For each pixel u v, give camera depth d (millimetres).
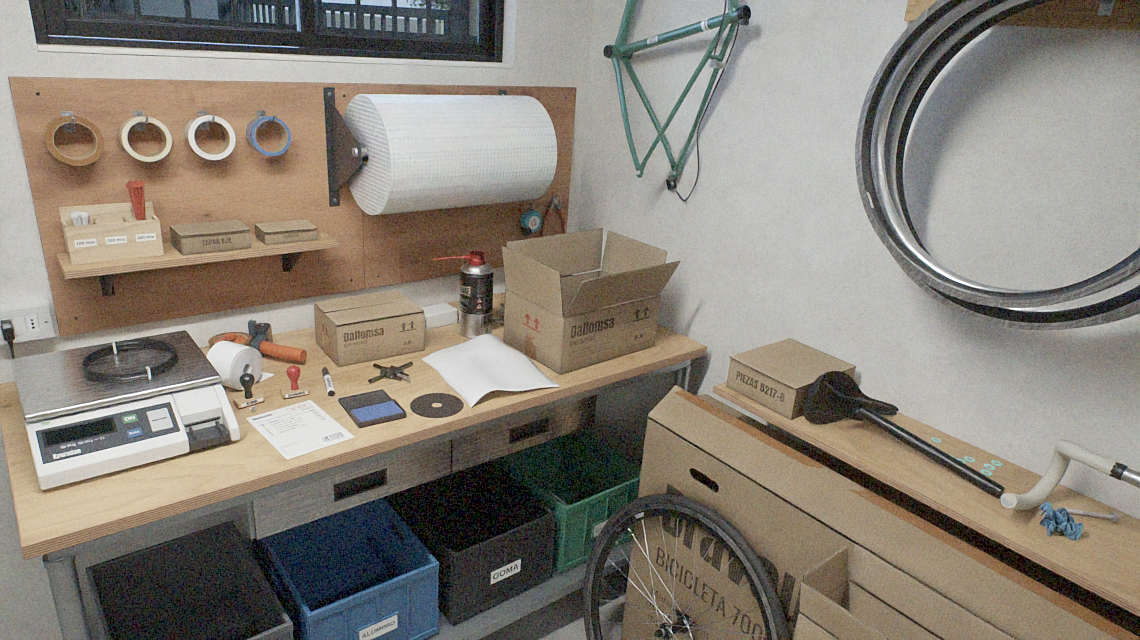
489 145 1941
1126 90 1351
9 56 1540
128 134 1699
